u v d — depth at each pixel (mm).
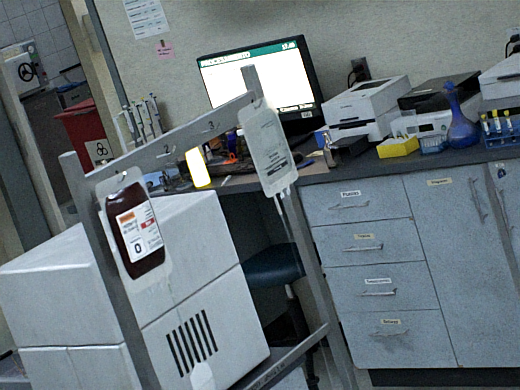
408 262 4551
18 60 10179
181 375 2725
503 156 4141
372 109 4691
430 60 4991
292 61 5079
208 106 5739
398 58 5072
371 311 4733
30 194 6867
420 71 5036
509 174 4181
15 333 2782
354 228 4635
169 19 5682
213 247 2840
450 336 4565
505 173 4186
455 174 4301
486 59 4849
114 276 2305
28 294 2705
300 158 4887
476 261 4382
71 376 2724
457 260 4426
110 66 5980
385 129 4737
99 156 8527
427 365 4675
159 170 5608
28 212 6845
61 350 2712
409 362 4718
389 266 4607
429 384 4792
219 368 2817
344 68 5238
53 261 2675
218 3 5490
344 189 4595
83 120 8474
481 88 4395
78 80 11481
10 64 10114
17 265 2743
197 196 2848
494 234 4299
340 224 4667
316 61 5306
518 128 4112
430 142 4361
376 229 4579
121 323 2328
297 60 5063
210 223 2839
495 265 4343
